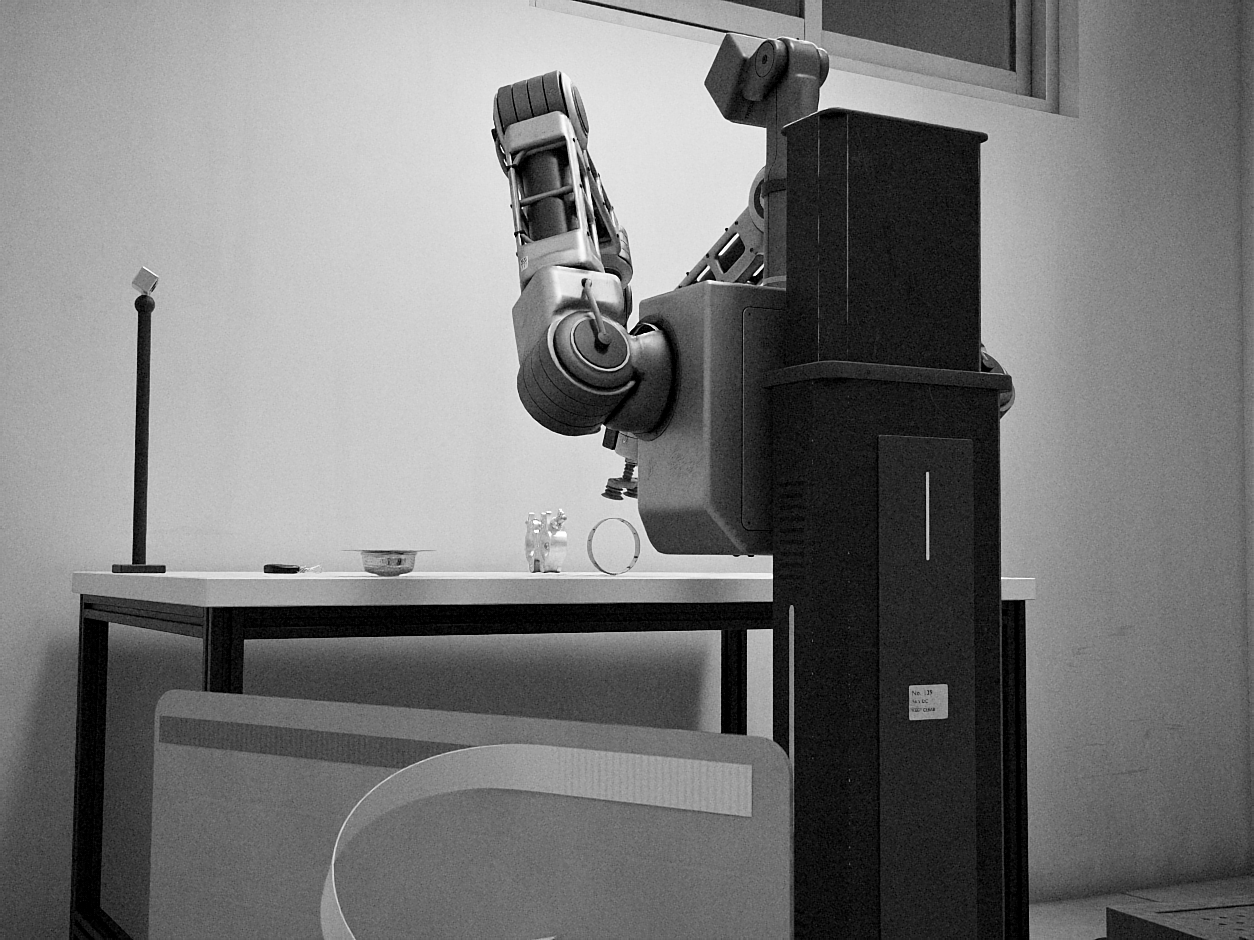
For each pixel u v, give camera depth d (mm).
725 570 3015
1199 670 3677
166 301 2496
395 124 2708
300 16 2630
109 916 2258
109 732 2423
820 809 1420
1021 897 2253
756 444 1538
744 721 2900
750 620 2042
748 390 1536
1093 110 3580
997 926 1487
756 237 1992
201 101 2539
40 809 2368
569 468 2852
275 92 2602
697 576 2140
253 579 1710
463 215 2766
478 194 2783
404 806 648
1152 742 3587
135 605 2027
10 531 2363
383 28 2705
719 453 1519
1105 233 3583
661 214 2977
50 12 2427
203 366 2521
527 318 1583
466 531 2742
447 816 634
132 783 2437
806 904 1426
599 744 591
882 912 1422
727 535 1524
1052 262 3495
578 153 1709
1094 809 3484
